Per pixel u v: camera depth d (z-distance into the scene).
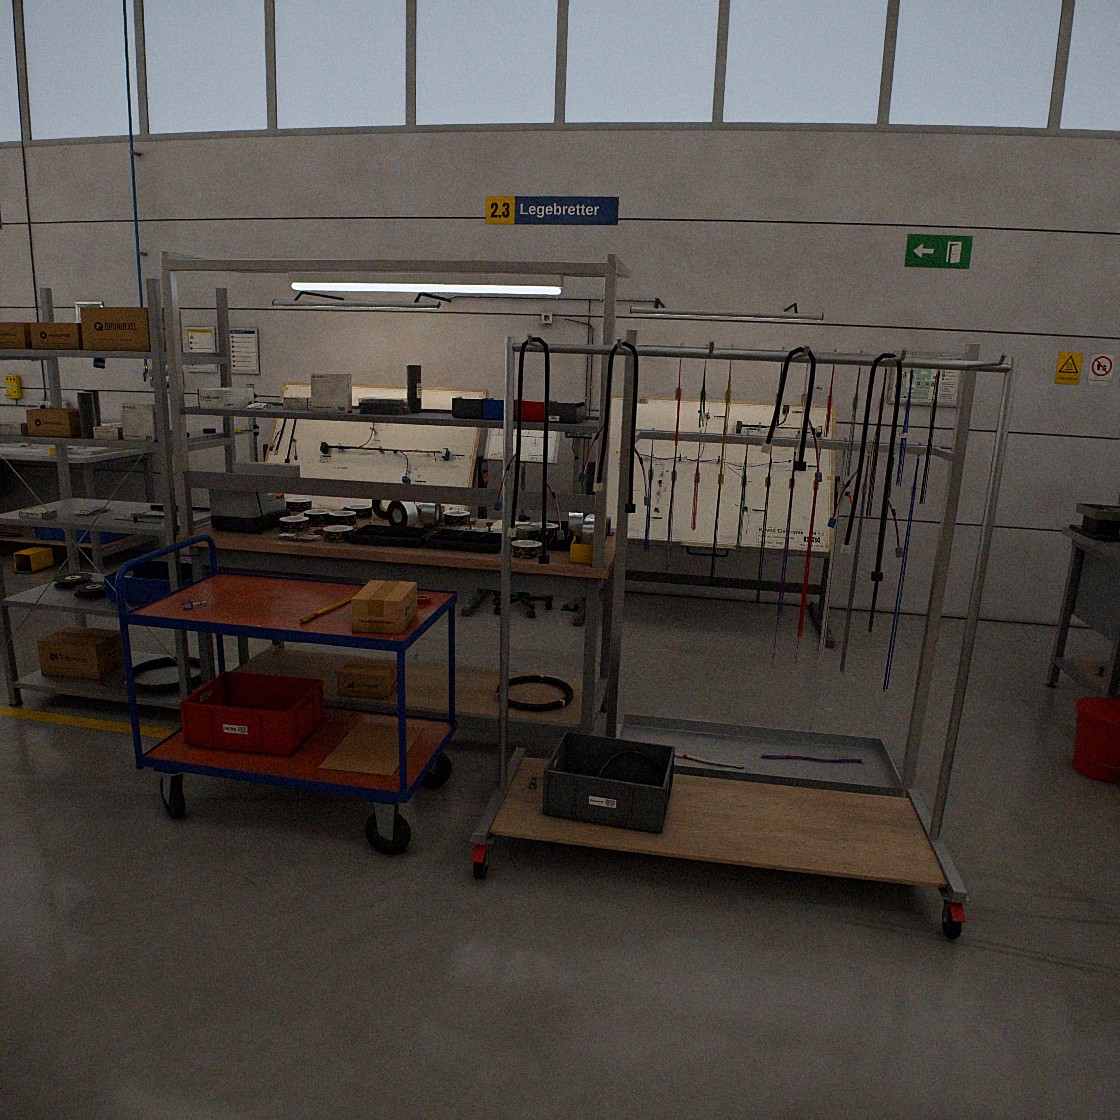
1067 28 4.557
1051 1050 1.935
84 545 5.770
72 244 5.881
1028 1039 1.970
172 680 3.684
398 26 5.195
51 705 3.632
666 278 5.254
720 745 3.429
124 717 3.553
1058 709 4.001
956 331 5.038
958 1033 1.990
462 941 2.277
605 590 3.672
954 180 4.833
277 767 2.687
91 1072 1.779
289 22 5.299
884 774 3.221
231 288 5.758
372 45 5.250
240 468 3.172
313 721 2.952
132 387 6.073
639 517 4.974
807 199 5.000
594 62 5.057
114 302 5.934
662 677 4.262
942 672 4.459
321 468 5.353
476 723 3.276
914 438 5.232
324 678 3.585
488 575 3.110
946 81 4.753
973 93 4.744
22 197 5.859
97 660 3.627
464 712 3.302
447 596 2.913
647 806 2.555
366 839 2.743
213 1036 1.905
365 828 2.652
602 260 5.294
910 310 5.053
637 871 2.627
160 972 2.097
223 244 5.690
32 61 5.649
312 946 2.228
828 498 4.857
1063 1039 1.969
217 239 5.689
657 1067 1.878
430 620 2.667
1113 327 4.874
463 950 2.242
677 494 4.986
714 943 2.304
